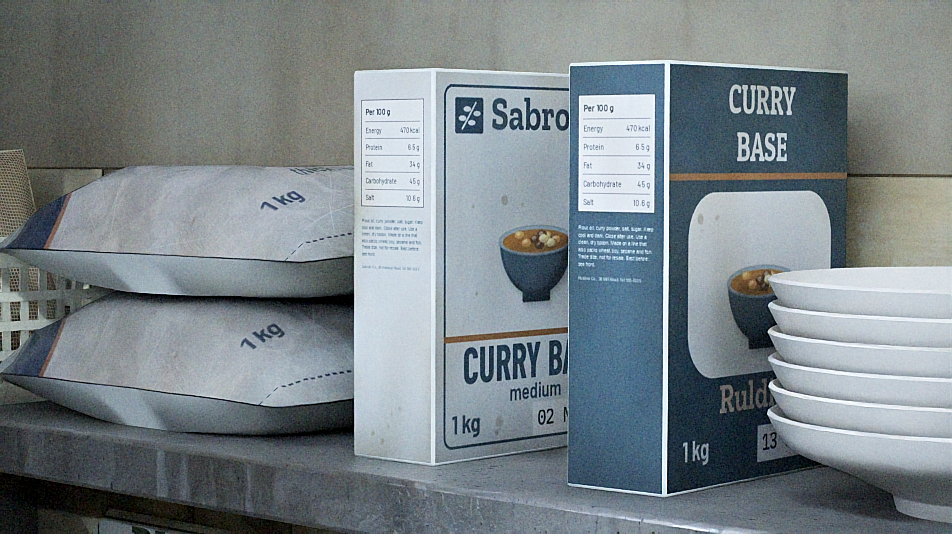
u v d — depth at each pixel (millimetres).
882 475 901
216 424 1194
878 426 887
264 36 1473
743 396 1035
